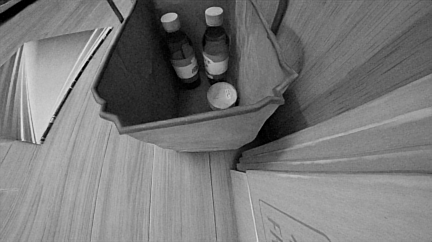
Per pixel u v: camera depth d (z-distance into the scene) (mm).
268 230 114
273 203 106
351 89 104
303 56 161
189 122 88
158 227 265
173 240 253
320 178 61
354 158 59
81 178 320
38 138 372
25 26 902
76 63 535
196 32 322
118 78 152
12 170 336
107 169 329
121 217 276
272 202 107
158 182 309
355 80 100
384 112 56
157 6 249
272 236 107
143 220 272
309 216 66
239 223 230
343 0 97
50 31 765
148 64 228
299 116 185
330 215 54
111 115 97
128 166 331
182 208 281
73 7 922
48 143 374
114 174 322
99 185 311
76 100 449
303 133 117
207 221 267
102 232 261
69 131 390
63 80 491
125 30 165
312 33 140
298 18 158
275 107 103
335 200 52
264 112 107
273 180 105
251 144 338
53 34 734
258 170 137
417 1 55
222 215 270
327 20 117
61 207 286
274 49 131
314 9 130
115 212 281
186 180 308
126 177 318
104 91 129
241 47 275
